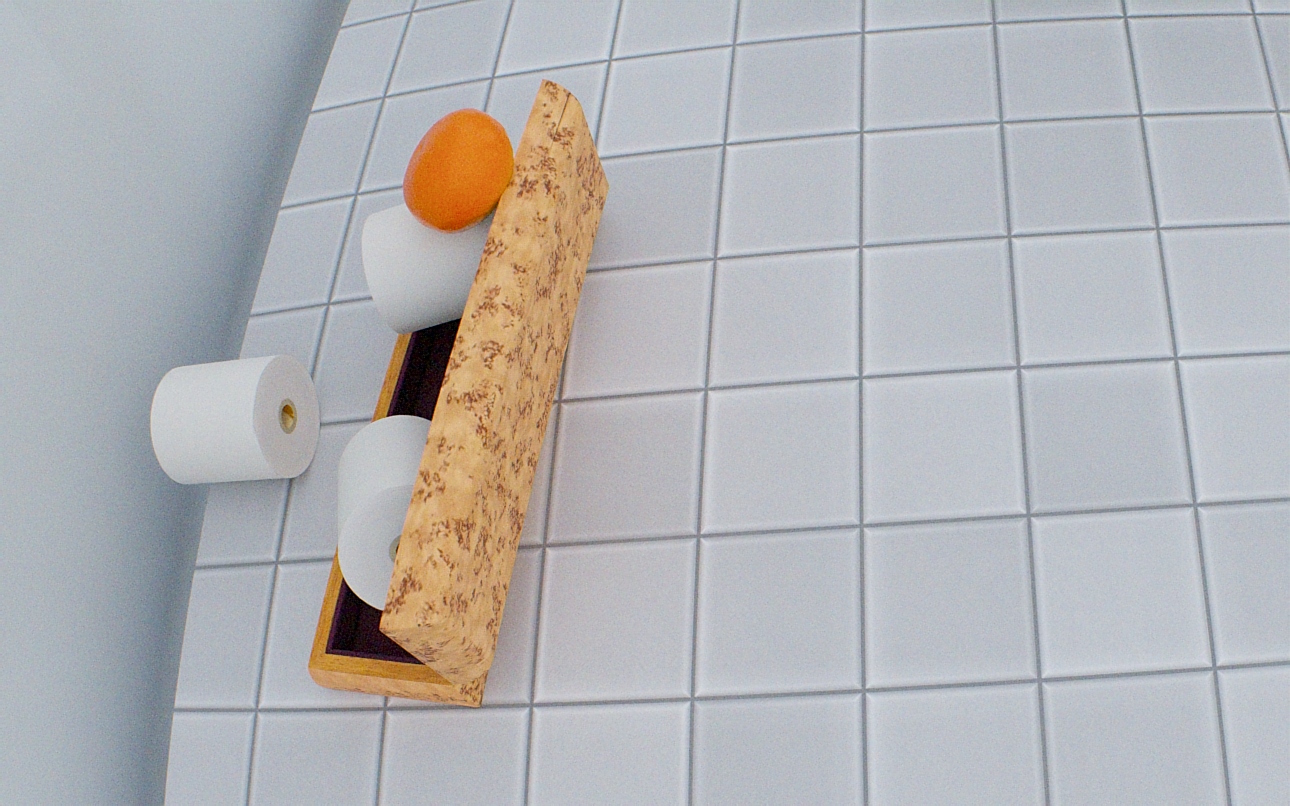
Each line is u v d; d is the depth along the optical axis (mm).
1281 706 567
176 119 654
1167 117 707
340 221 701
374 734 571
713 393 641
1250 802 550
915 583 596
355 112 739
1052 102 714
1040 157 697
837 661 582
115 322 602
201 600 602
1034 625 586
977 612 590
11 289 495
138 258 623
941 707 572
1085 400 633
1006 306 657
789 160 702
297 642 591
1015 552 601
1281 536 601
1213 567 595
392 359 624
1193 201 682
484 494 518
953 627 587
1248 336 646
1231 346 644
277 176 792
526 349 552
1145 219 678
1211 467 616
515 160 560
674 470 624
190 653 590
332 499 624
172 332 665
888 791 557
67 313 551
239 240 744
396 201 705
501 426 531
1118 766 558
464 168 526
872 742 566
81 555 565
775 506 614
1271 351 642
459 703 568
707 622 591
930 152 701
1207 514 606
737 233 682
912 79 724
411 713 575
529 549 609
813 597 595
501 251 541
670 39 747
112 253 595
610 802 557
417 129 728
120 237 602
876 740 566
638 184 699
